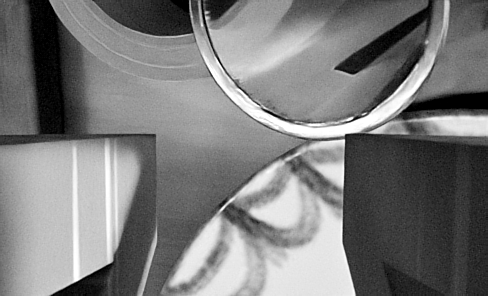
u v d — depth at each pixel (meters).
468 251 0.073
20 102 0.503
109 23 0.445
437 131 0.415
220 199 0.485
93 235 0.091
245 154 0.477
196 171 0.489
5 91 0.506
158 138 0.495
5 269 0.070
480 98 0.429
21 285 0.073
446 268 0.078
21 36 0.498
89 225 0.090
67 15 0.453
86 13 0.449
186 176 0.491
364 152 0.105
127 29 0.441
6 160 0.070
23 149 0.073
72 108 0.514
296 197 0.446
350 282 0.450
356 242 0.108
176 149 0.492
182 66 0.433
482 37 0.426
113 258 0.098
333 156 0.435
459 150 0.075
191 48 0.430
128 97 0.500
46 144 0.078
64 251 0.083
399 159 0.092
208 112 0.483
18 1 0.496
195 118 0.486
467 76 0.430
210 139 0.484
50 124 0.508
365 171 0.104
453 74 0.432
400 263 0.091
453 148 0.077
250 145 0.475
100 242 0.093
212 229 0.463
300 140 0.465
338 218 0.440
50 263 0.080
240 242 0.459
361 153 0.106
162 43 0.435
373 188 0.101
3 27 0.502
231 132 0.479
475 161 0.072
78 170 0.086
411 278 0.096
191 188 0.491
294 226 0.449
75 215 0.086
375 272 0.100
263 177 0.449
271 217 0.452
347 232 0.113
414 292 0.094
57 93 0.512
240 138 0.477
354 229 0.109
